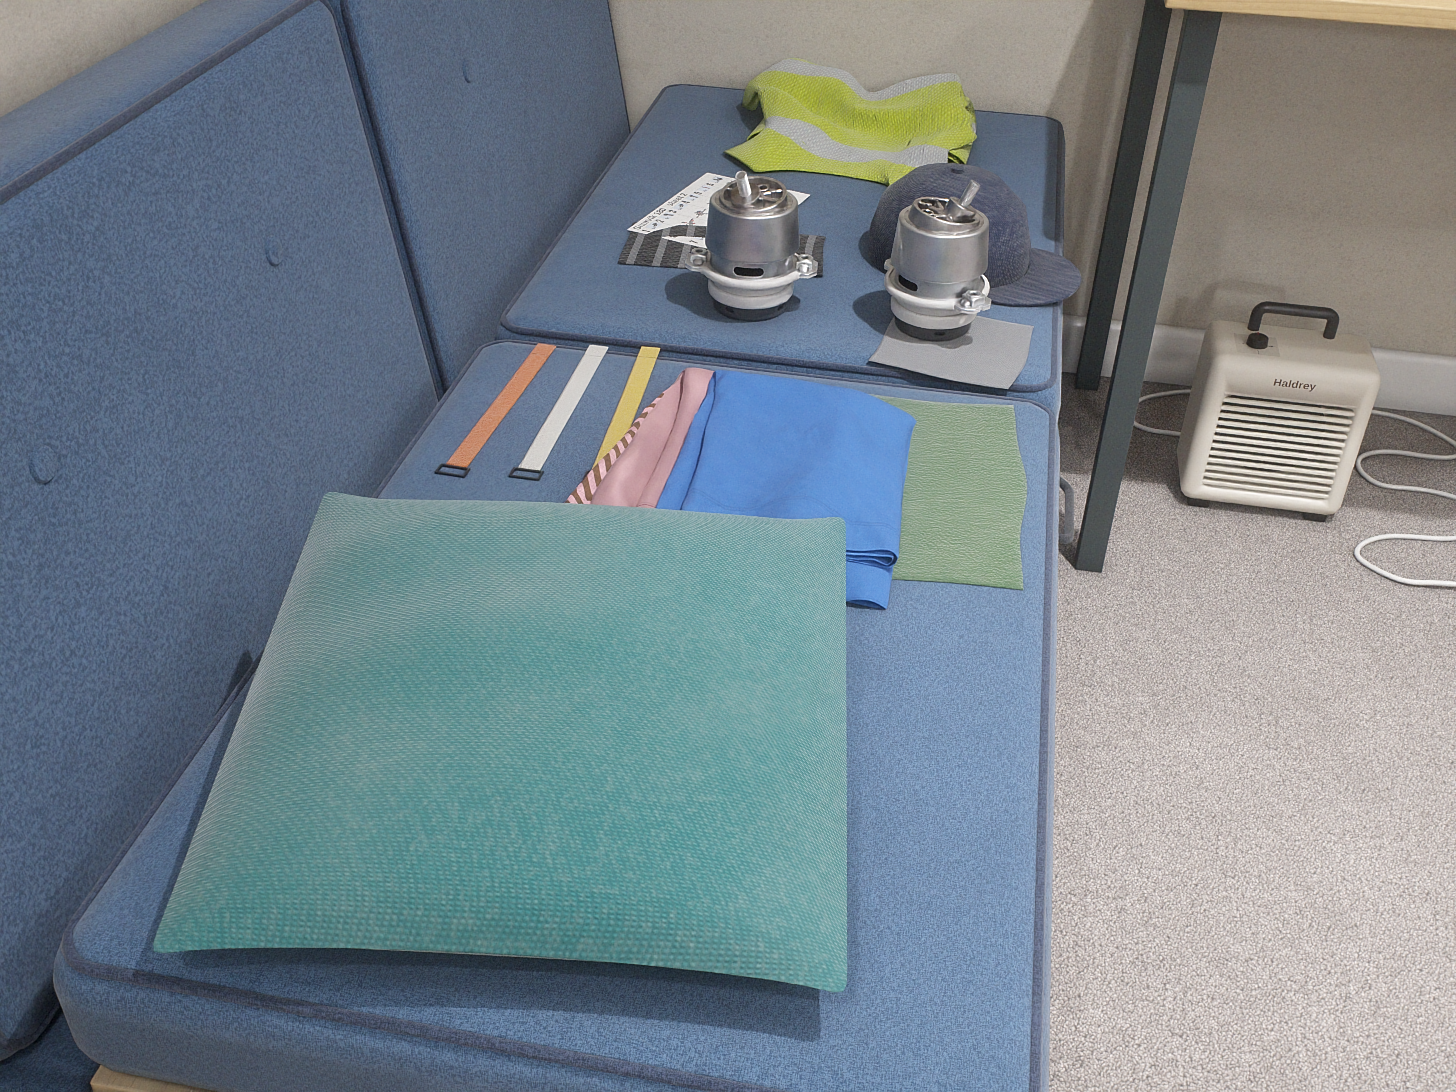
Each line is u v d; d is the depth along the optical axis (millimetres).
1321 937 1457
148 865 937
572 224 1785
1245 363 1937
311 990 867
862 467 1283
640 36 2226
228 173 1191
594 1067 835
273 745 904
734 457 1285
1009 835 978
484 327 1707
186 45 1191
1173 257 2265
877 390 1462
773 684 941
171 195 1116
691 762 879
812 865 866
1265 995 1398
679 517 1050
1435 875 1527
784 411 1352
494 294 1736
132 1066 914
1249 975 1417
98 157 1038
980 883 943
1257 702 1742
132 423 1070
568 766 864
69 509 1003
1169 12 2000
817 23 2165
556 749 871
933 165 1688
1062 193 1938
